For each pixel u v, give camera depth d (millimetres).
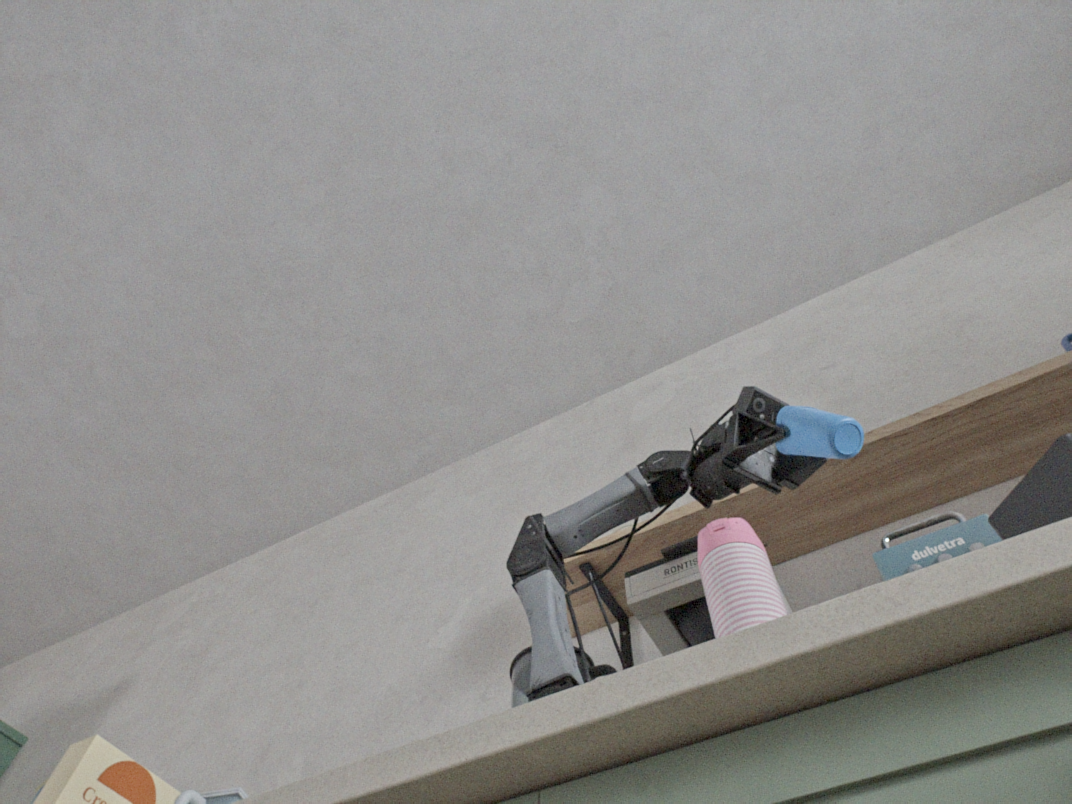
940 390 1563
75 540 2667
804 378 1841
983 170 1922
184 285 2125
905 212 1984
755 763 538
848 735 520
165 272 2105
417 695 1637
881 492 1314
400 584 2031
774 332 2084
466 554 1984
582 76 1813
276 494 2538
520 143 1900
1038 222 1860
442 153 1916
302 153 1921
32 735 2430
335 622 2045
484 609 1758
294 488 2523
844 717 532
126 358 2258
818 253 2048
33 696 2672
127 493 2545
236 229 2034
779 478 960
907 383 1633
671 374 2190
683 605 972
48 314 2181
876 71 1798
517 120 1870
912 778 485
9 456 2466
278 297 2141
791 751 532
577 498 1928
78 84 1839
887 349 1765
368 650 1863
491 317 2166
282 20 1756
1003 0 1714
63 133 1903
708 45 1772
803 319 2061
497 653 1614
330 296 2137
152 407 2353
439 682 1634
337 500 2549
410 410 2345
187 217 2017
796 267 2071
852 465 1282
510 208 1992
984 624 505
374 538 2317
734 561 679
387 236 2038
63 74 1827
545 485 2057
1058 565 479
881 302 1933
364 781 640
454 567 1963
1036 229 1841
